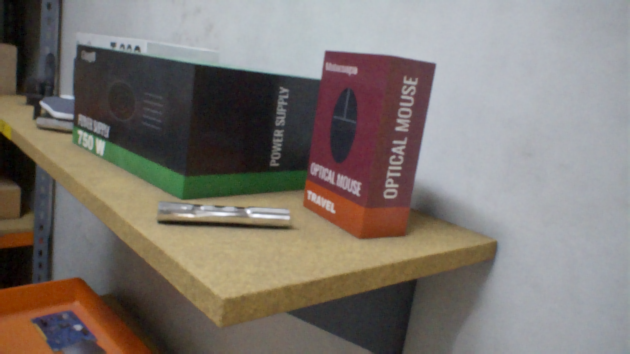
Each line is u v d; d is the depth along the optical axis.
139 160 0.462
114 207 0.371
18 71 1.744
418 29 0.489
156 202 0.397
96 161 0.503
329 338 0.597
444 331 0.476
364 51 0.542
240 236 0.347
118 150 0.492
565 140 0.388
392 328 0.490
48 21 1.468
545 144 0.400
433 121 0.479
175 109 0.413
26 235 1.425
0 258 1.837
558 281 0.395
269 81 0.445
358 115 0.380
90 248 1.241
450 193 0.467
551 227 0.398
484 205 0.441
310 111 0.489
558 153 0.393
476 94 0.444
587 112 0.376
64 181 0.457
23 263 1.797
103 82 0.509
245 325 0.731
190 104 0.397
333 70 0.409
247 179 0.455
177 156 0.414
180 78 0.406
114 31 1.083
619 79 0.359
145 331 1.002
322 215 0.420
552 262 0.398
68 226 1.374
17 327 0.919
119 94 0.485
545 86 0.399
